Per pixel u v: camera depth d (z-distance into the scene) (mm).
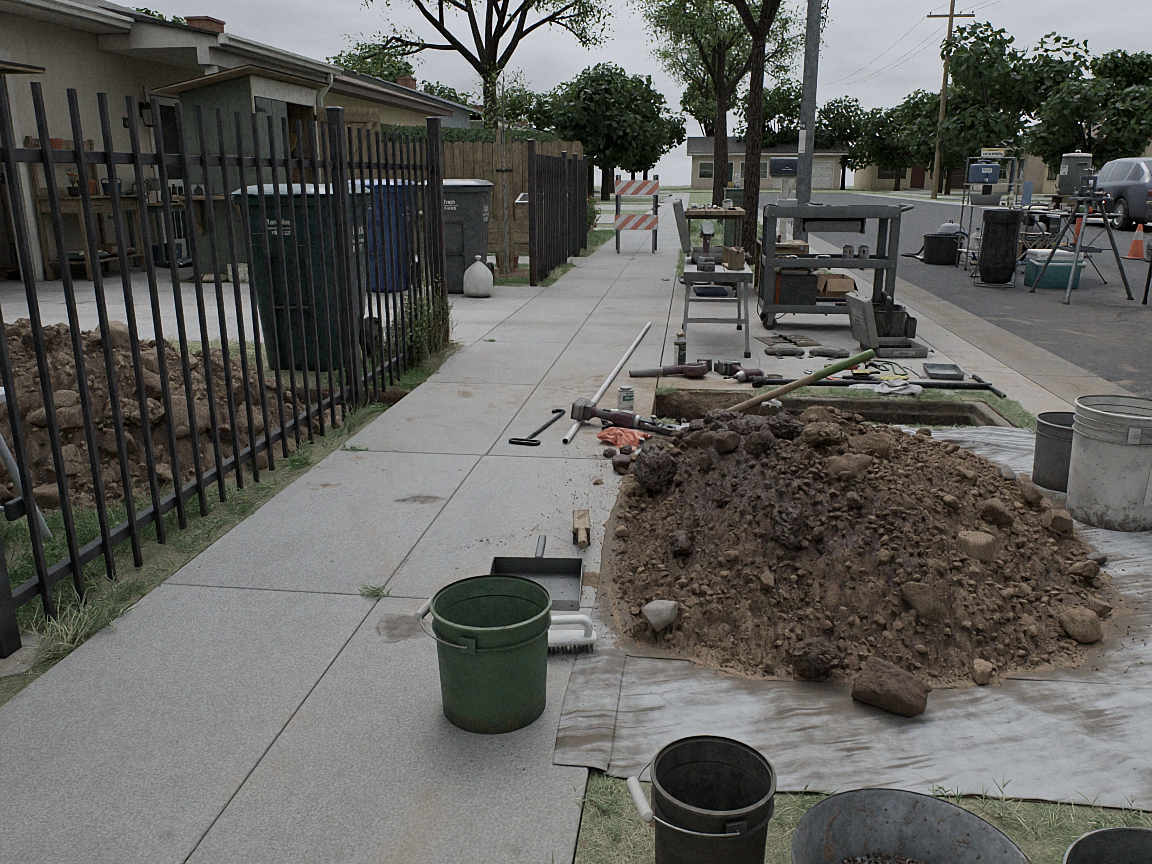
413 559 2522
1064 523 2666
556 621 2003
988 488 2816
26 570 2484
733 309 7254
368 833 1466
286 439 3388
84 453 3123
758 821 1302
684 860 1314
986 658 2005
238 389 3483
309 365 5041
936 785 1536
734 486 2514
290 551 2576
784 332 6184
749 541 2263
